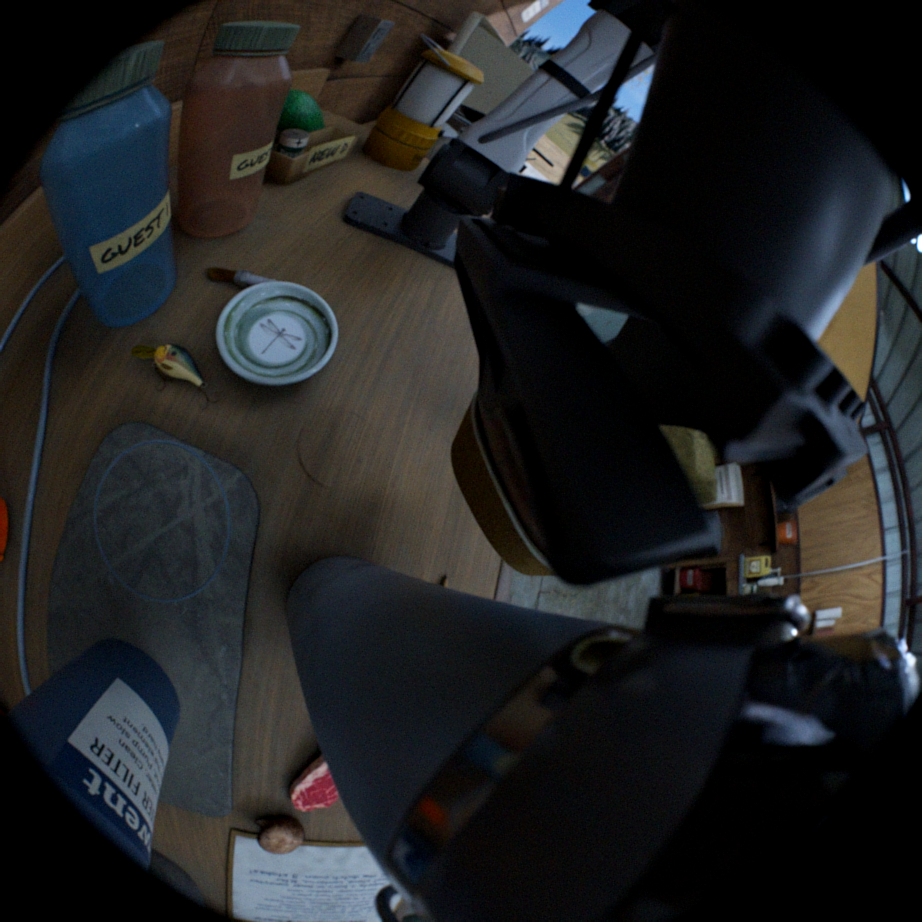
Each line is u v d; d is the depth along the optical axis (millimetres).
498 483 143
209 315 180
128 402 135
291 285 203
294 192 241
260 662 152
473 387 317
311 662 72
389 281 288
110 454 108
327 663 64
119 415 130
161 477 129
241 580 144
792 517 1735
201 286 177
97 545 92
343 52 187
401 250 308
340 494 218
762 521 2027
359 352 252
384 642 60
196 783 68
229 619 133
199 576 130
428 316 306
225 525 147
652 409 103
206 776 76
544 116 139
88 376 113
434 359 297
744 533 2163
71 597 69
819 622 1020
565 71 97
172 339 160
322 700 54
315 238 248
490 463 146
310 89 228
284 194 233
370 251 283
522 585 1424
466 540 270
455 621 60
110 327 125
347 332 249
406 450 258
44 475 80
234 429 182
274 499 190
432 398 285
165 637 105
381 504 234
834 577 1109
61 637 52
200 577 130
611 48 63
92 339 114
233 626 133
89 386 113
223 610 133
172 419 156
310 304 217
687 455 1118
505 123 157
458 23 258
